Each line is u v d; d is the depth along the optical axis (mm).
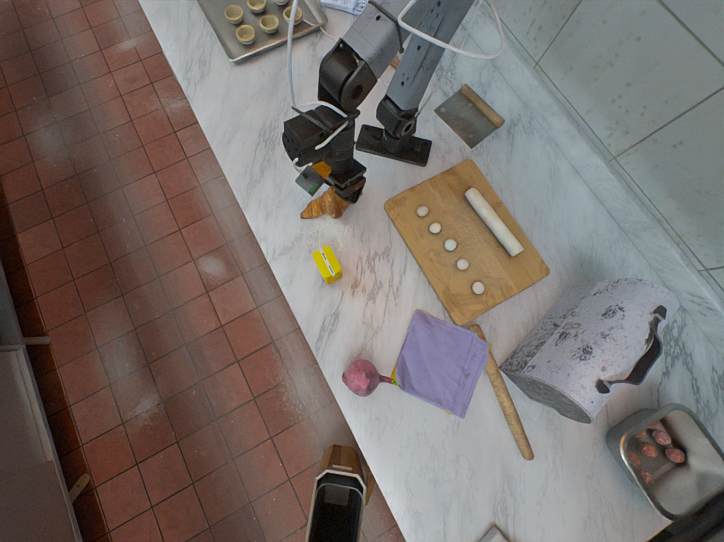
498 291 612
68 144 1653
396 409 576
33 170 1614
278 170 689
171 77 1758
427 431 568
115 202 1577
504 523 535
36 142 1654
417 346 595
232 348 1418
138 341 1420
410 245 632
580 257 649
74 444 1318
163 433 1331
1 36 1813
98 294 1468
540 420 574
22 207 1567
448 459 558
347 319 614
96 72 1761
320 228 658
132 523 1253
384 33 358
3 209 1561
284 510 1270
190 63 753
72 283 1477
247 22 783
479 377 591
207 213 1568
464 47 774
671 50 474
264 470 1302
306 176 517
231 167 689
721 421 577
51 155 1635
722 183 495
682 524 739
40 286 1473
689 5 436
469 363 588
